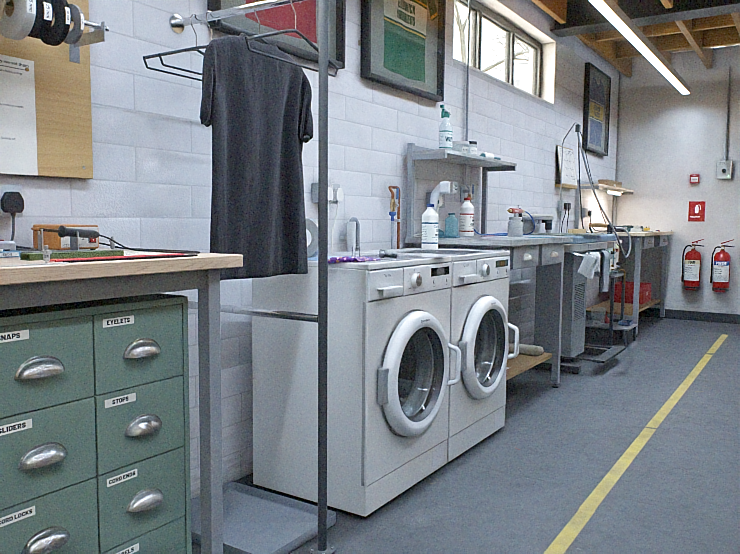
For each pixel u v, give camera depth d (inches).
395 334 89.85
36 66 71.00
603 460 110.82
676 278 272.67
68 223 75.92
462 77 157.21
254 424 97.18
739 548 81.26
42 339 52.82
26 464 51.78
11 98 68.96
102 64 78.46
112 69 79.64
